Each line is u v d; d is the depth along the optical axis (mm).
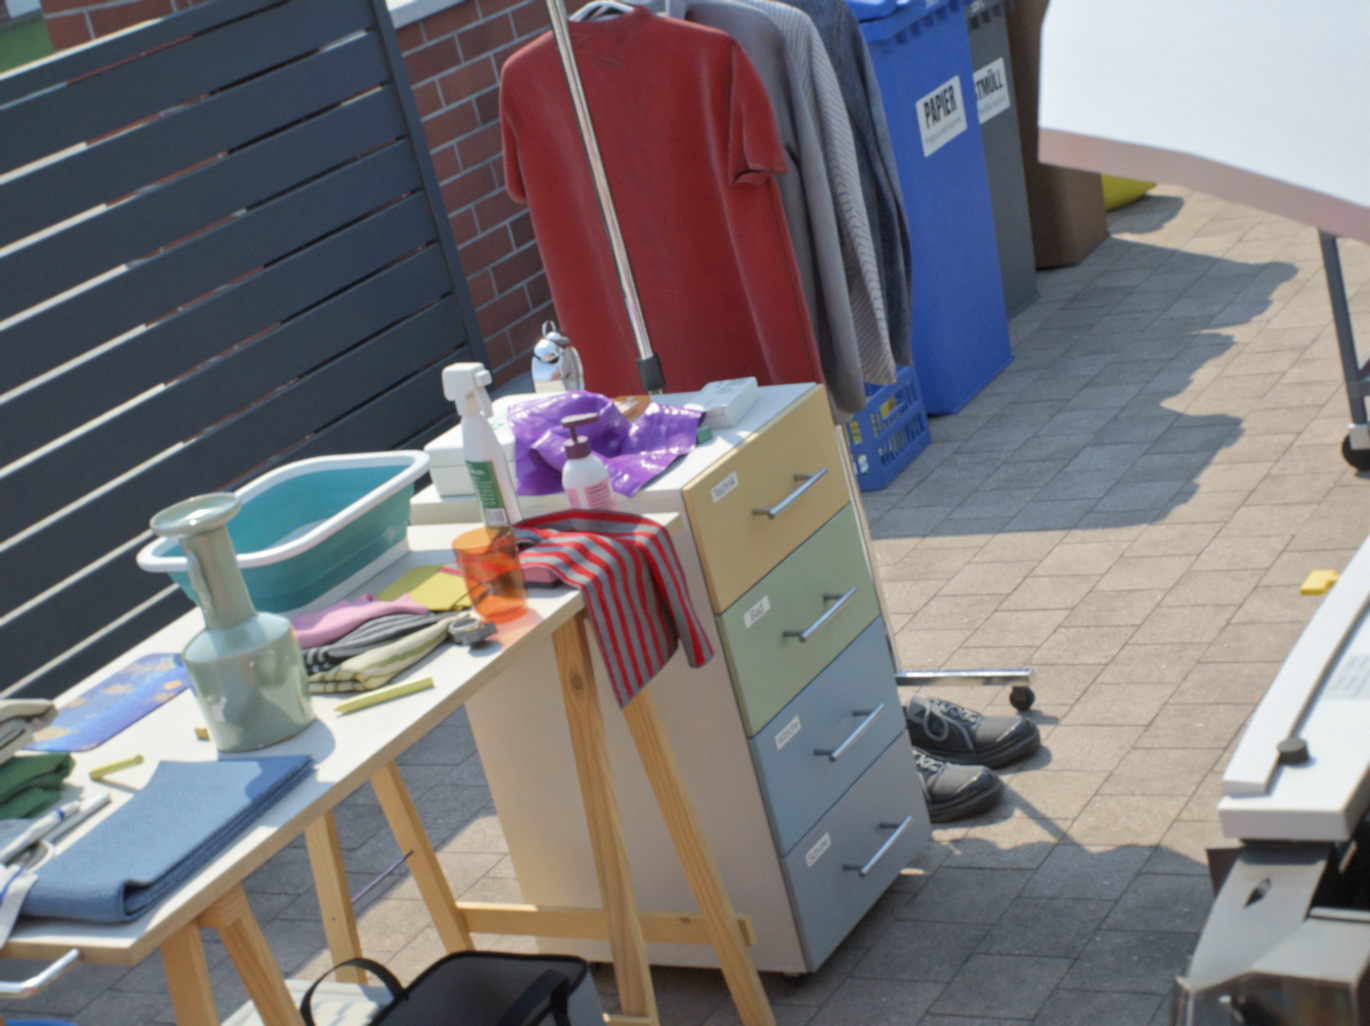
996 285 6481
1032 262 7028
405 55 6449
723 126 3929
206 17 5590
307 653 3170
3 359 5084
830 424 3851
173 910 2659
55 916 2687
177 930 2661
